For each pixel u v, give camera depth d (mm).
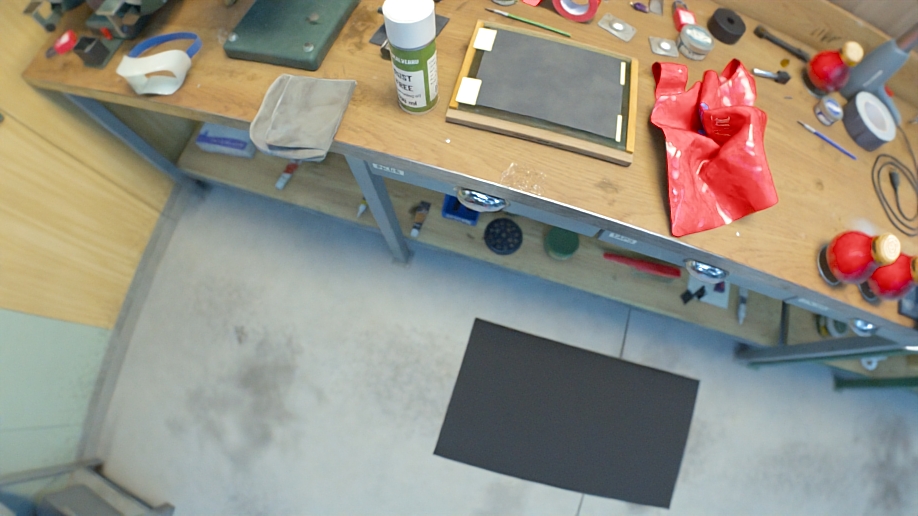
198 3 721
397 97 641
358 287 1445
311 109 628
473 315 1424
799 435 1289
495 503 1244
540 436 1306
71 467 1063
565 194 597
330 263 1468
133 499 1106
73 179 956
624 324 1419
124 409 1286
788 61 687
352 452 1285
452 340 1399
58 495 945
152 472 1225
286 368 1359
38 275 901
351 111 633
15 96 700
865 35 624
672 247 600
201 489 1220
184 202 1510
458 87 616
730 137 544
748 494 1232
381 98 641
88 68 678
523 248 1284
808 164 629
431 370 1369
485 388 1351
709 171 579
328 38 647
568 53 639
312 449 1283
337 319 1412
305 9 659
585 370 1370
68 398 1074
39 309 922
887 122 614
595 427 1314
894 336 649
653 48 682
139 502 1109
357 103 638
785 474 1247
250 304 1419
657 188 603
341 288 1443
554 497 1249
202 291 1428
